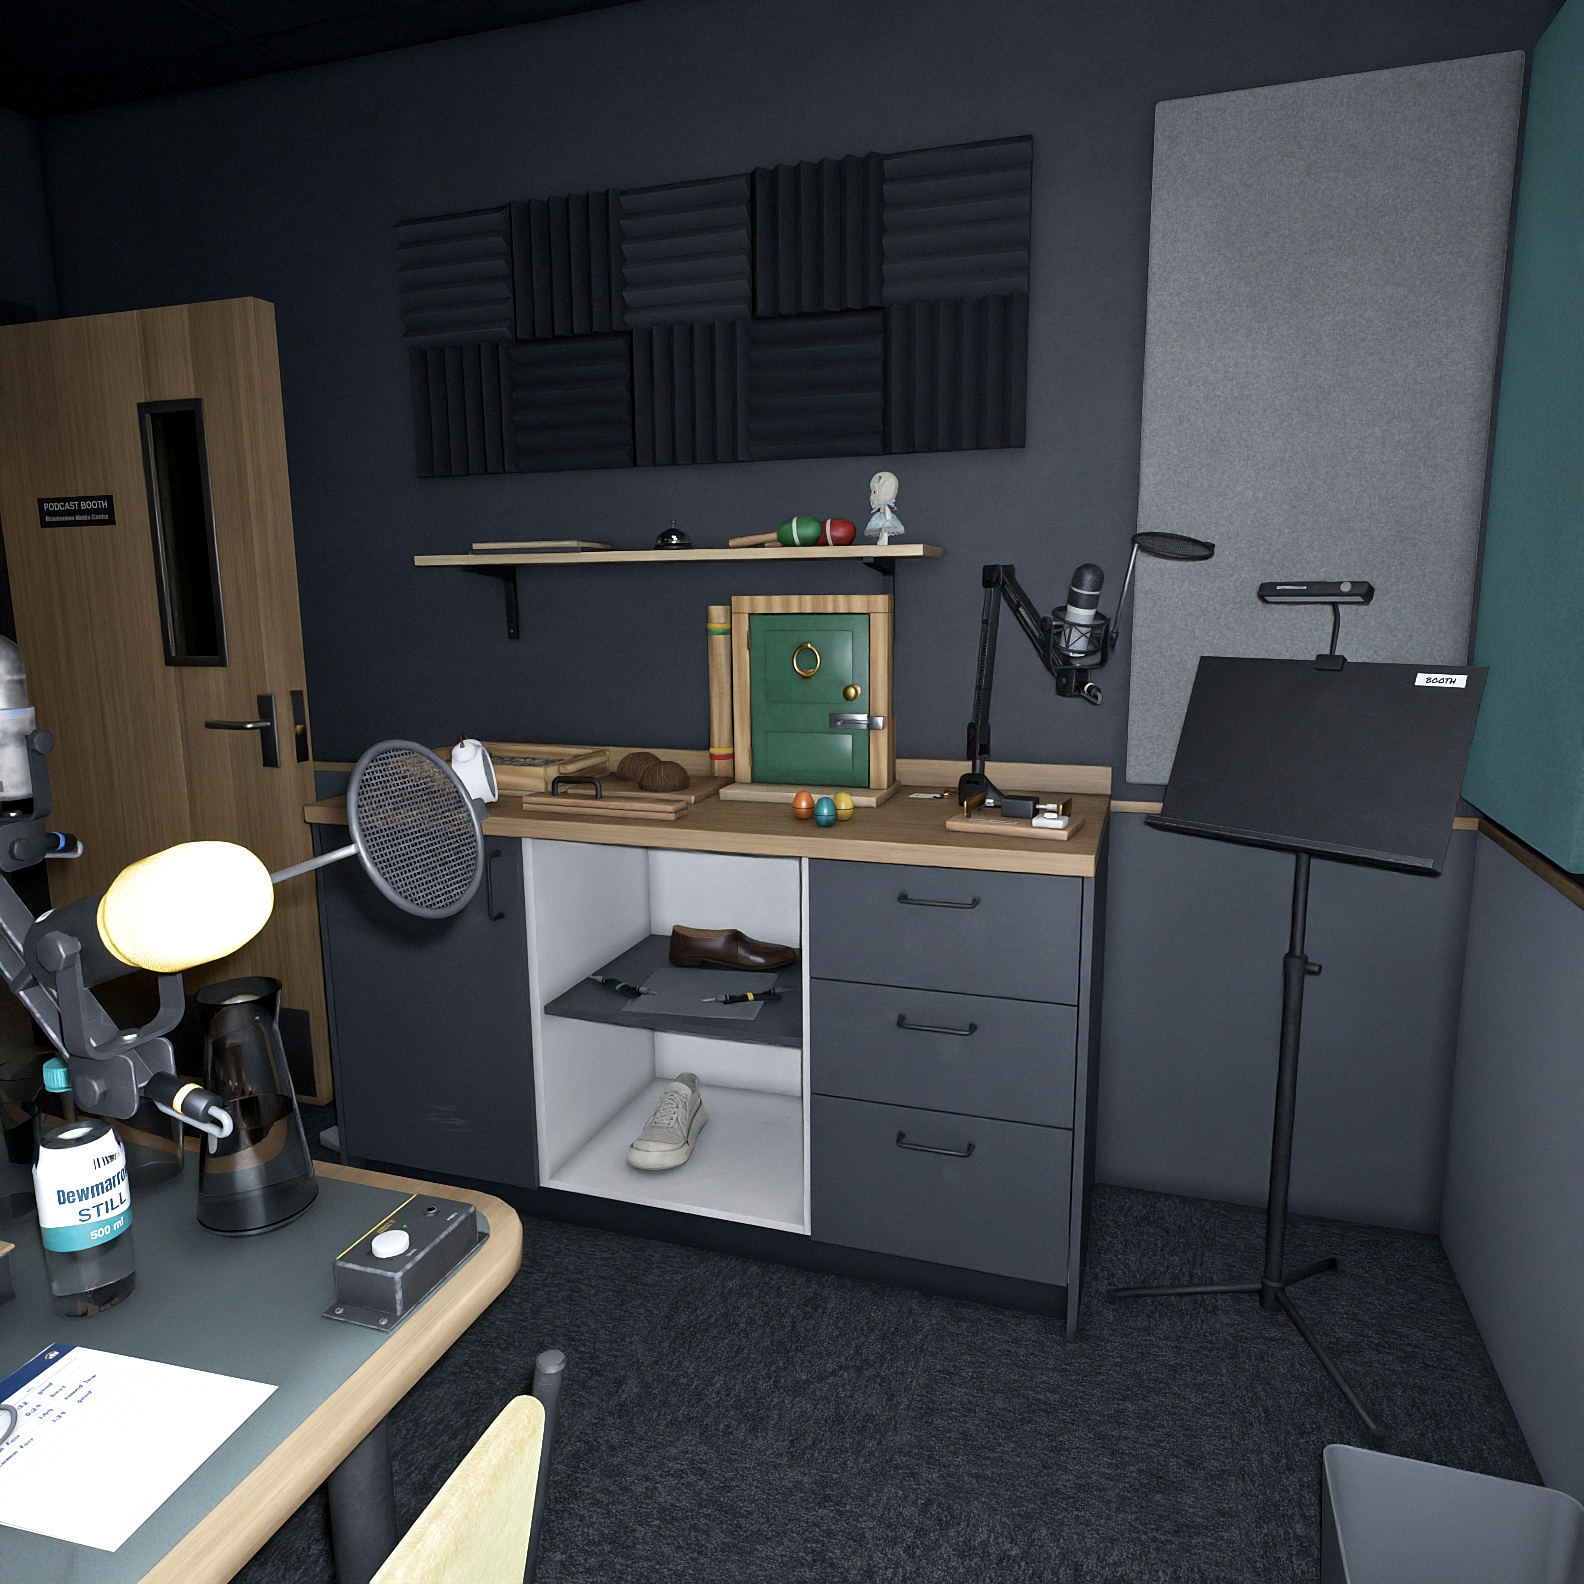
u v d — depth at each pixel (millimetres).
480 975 2250
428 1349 887
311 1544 1562
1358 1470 1331
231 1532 702
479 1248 1003
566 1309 2071
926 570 2400
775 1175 2314
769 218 2362
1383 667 1755
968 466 2336
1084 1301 2080
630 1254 2242
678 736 2656
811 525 2283
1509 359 1910
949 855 1872
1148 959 2376
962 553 2370
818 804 2024
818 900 1984
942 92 2229
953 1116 1971
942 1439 1745
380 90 2623
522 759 2632
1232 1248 2242
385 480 2798
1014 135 2200
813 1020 2027
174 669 2804
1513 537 1841
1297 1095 2324
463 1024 2284
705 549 2323
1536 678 1696
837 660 2270
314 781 2804
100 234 2953
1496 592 1920
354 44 2568
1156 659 2221
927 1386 1861
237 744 2779
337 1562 1006
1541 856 1820
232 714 2768
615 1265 2205
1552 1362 1636
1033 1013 1892
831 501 2442
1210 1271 2168
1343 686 1792
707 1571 1513
